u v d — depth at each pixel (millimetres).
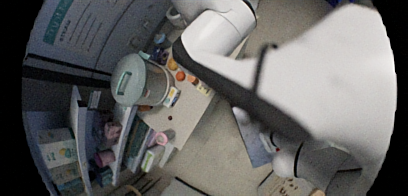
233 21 151
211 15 153
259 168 1285
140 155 754
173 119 586
